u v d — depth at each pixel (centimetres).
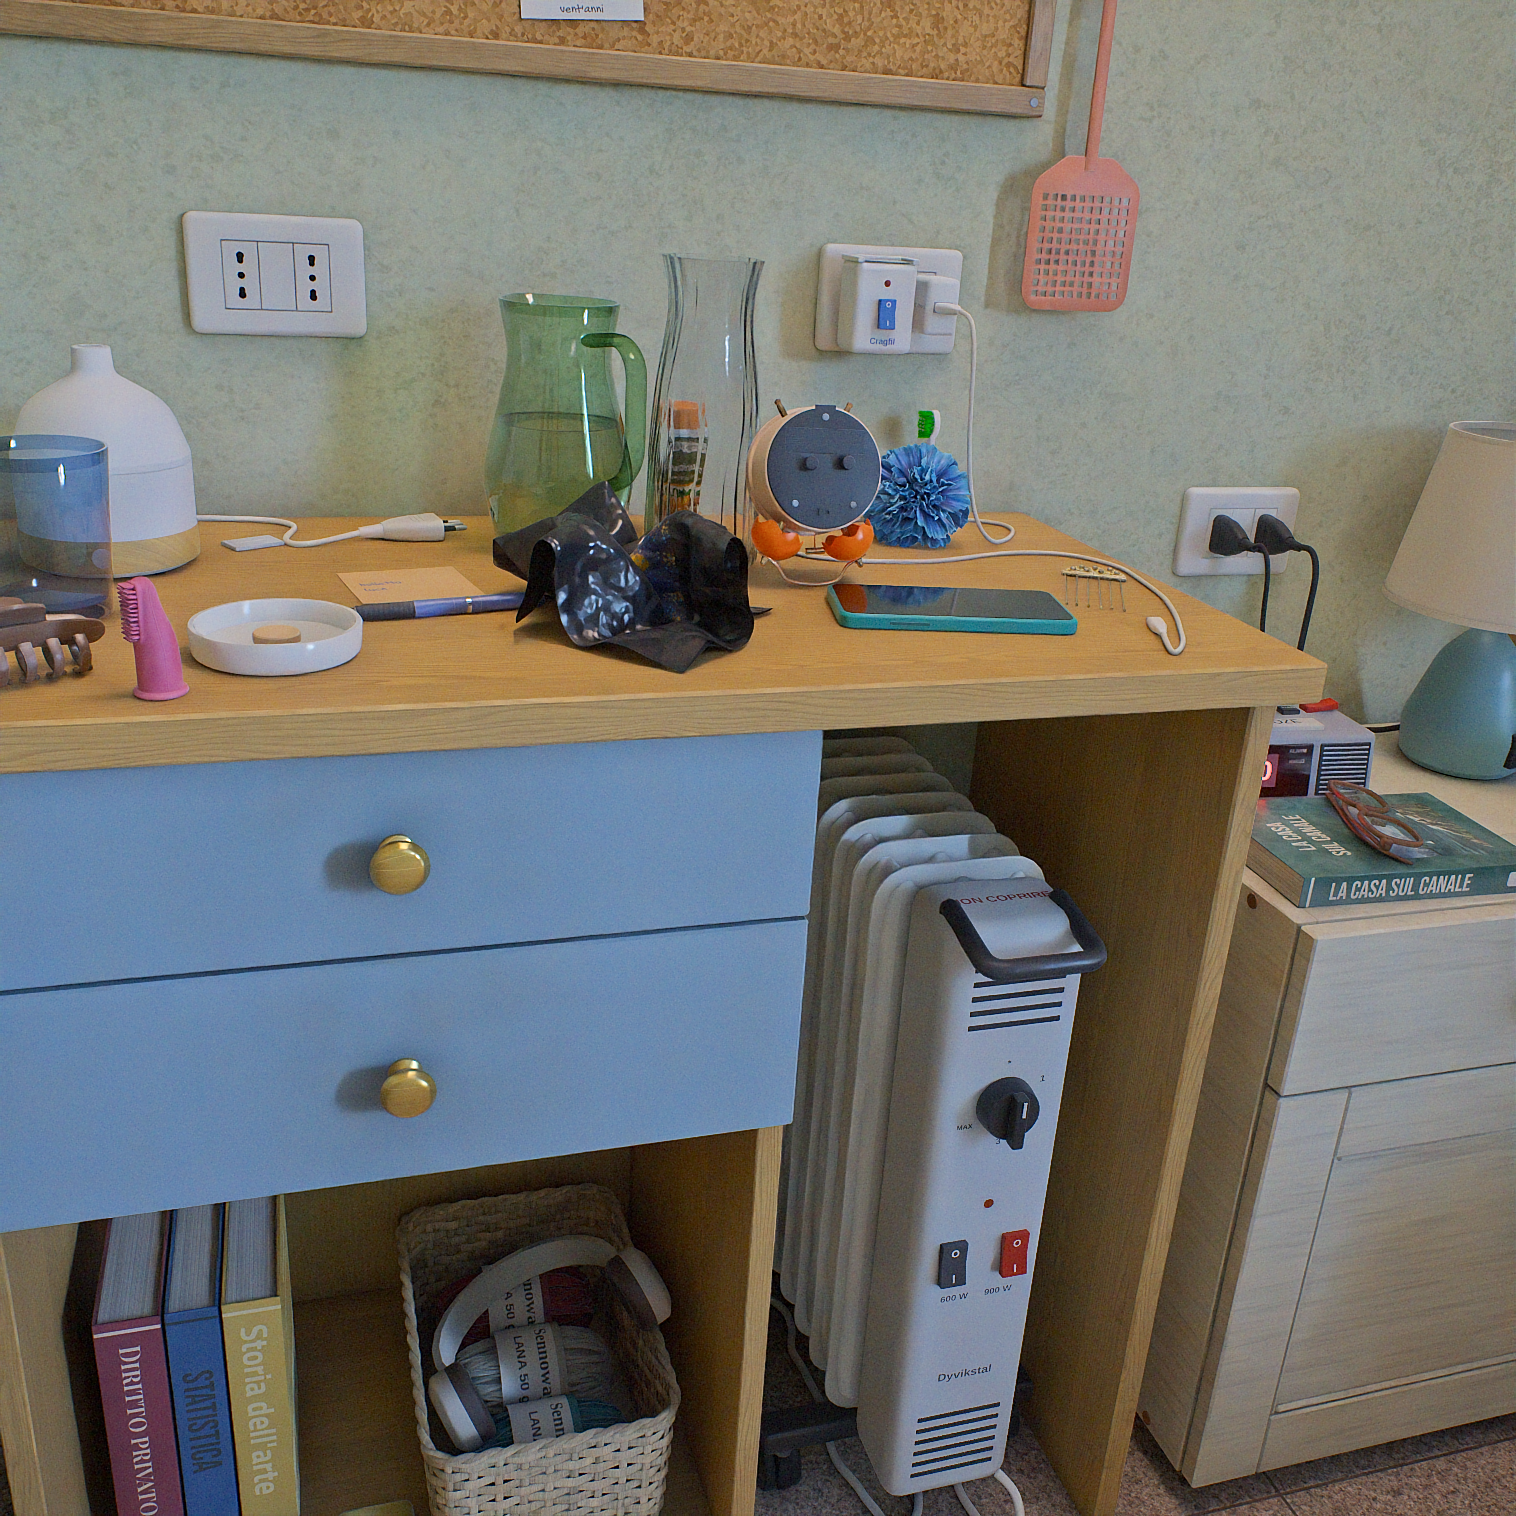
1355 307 128.8
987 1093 98.1
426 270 105.1
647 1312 112.2
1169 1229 108.7
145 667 70.8
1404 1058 108.7
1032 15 109.6
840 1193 115.8
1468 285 131.4
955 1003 95.5
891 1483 111.2
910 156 112.3
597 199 106.7
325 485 108.5
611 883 82.8
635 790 81.0
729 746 81.8
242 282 101.0
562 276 108.0
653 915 84.3
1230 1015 111.3
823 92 107.1
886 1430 110.3
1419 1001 106.9
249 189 99.8
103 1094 78.3
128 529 88.8
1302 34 118.0
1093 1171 115.8
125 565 89.3
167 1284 99.9
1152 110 116.7
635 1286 112.2
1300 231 124.5
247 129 98.5
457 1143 86.1
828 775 120.5
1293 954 104.2
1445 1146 114.8
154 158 97.5
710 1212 108.5
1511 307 133.7
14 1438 87.1
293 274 101.8
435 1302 129.8
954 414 121.3
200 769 73.4
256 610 81.9
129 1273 101.1
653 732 77.4
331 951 79.2
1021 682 83.1
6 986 74.6
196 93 96.8
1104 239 116.7
